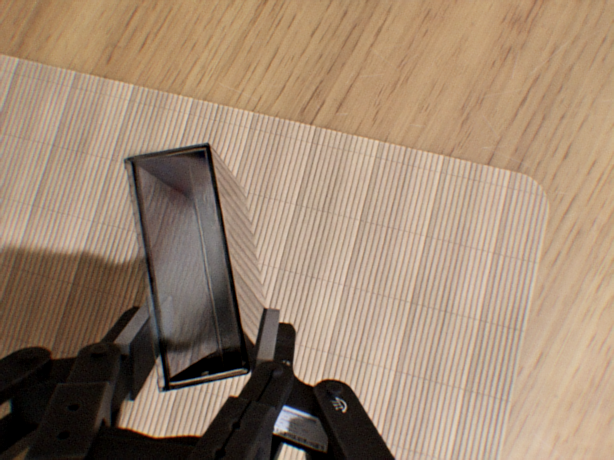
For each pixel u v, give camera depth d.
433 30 0.263
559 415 0.234
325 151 0.255
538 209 0.245
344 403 0.129
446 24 0.263
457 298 0.241
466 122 0.255
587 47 0.257
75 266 0.255
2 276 0.256
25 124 0.267
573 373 0.236
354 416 0.125
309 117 0.261
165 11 0.274
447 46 0.261
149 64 0.270
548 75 0.256
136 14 0.275
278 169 0.255
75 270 0.254
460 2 0.264
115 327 0.162
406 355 0.239
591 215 0.245
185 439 0.114
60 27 0.276
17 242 0.258
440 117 0.257
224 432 0.108
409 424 0.235
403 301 0.243
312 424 0.132
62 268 0.255
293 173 0.254
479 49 0.260
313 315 0.244
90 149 0.263
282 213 0.252
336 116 0.260
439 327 0.240
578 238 0.244
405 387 0.237
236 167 0.257
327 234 0.249
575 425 0.233
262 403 0.126
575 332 0.239
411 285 0.243
